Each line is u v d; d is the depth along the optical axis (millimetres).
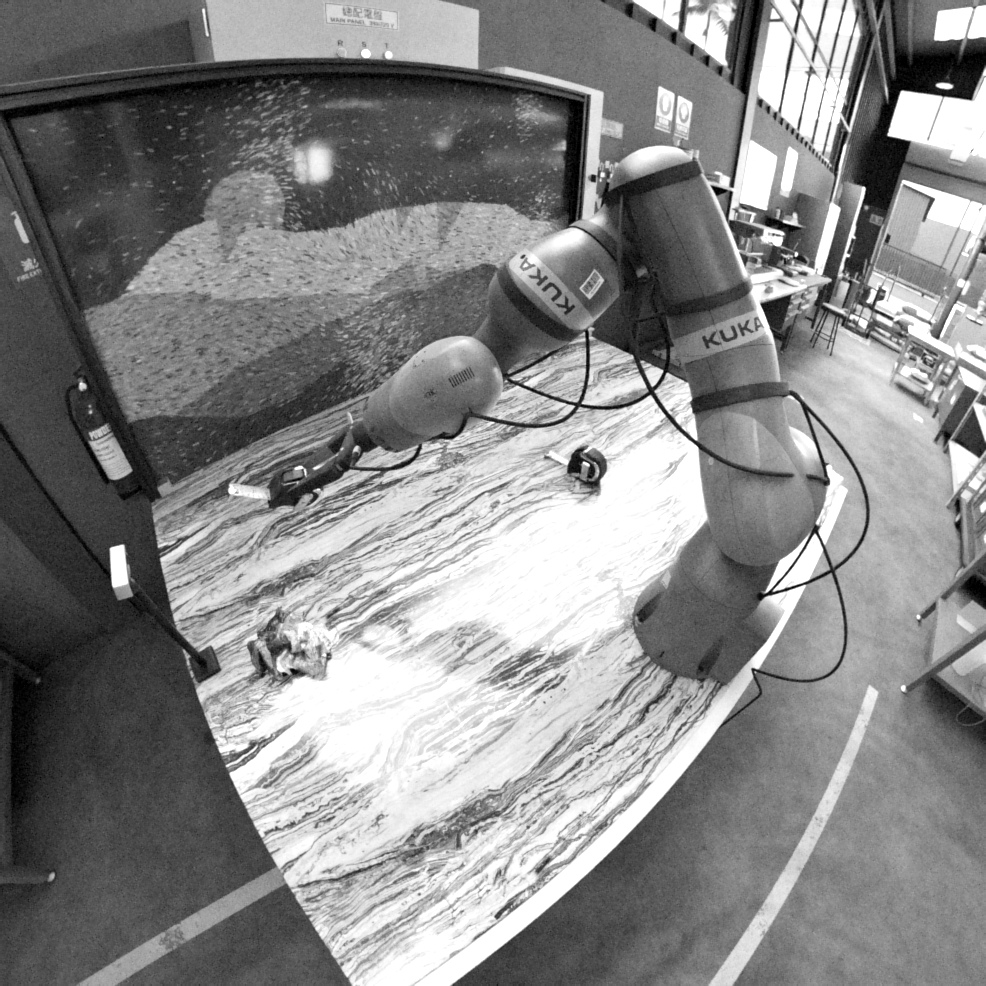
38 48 431
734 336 445
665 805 1081
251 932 724
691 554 664
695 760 1186
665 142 2041
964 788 890
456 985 688
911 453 2615
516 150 1164
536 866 477
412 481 1074
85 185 512
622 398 1394
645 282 516
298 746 595
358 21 669
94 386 727
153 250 697
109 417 792
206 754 1115
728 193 2819
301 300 1054
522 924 411
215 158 668
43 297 744
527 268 486
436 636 772
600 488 1071
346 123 808
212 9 480
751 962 672
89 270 612
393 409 581
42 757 934
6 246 607
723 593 608
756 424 447
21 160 403
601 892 889
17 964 491
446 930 400
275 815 501
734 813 1027
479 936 395
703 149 2295
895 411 3165
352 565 882
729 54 1945
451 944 385
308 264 1004
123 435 849
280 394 1173
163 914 700
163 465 1002
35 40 419
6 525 912
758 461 446
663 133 1982
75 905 643
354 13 649
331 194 918
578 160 1301
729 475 472
